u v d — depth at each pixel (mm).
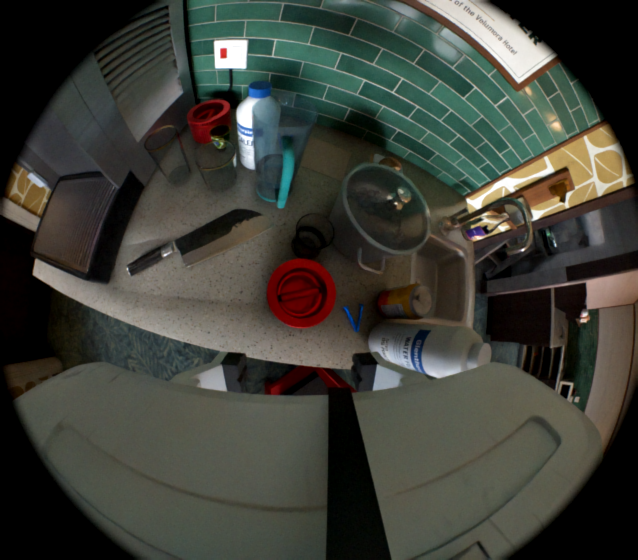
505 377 51
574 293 771
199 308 324
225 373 84
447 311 575
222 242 345
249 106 221
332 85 311
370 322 411
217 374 80
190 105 299
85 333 772
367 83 289
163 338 1011
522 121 192
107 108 88
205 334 321
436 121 339
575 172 181
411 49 166
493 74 130
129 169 222
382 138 459
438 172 524
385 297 376
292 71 274
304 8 101
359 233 289
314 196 412
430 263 652
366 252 336
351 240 330
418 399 51
